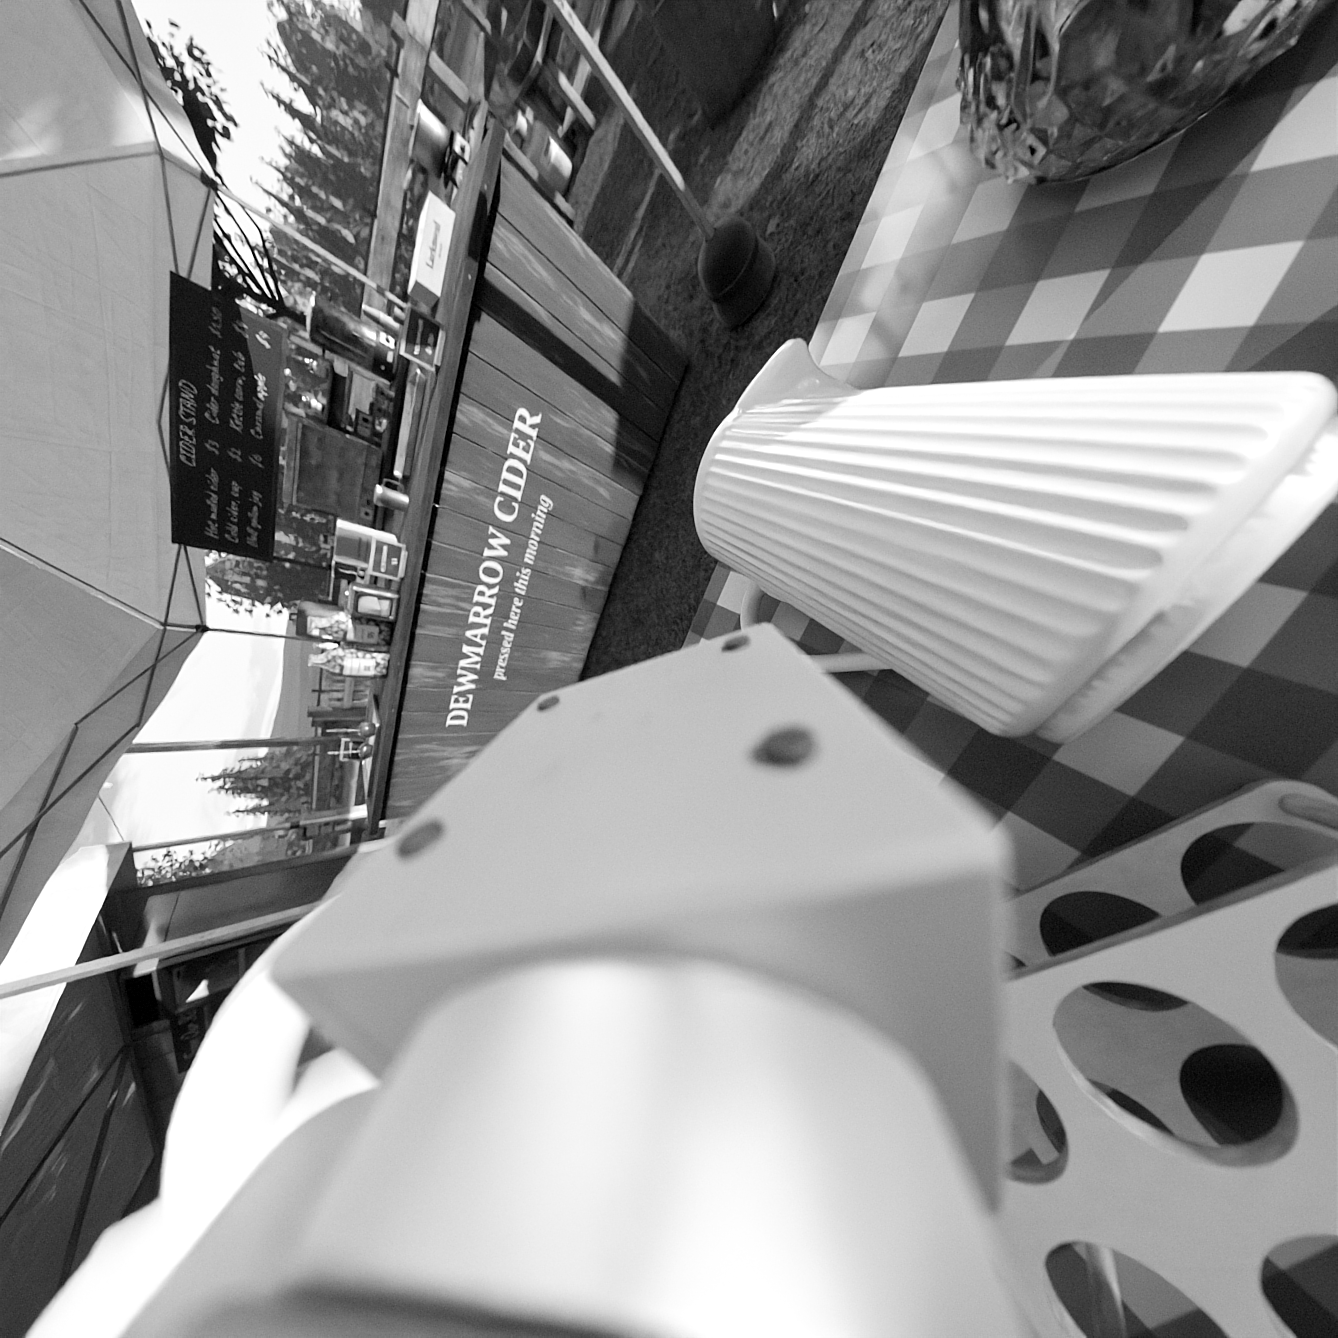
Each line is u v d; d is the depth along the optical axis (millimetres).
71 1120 2414
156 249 1945
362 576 2764
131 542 2299
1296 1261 101
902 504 112
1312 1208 64
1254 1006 73
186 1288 57
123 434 2070
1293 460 64
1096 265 150
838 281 235
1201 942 79
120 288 1854
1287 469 64
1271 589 117
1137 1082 116
